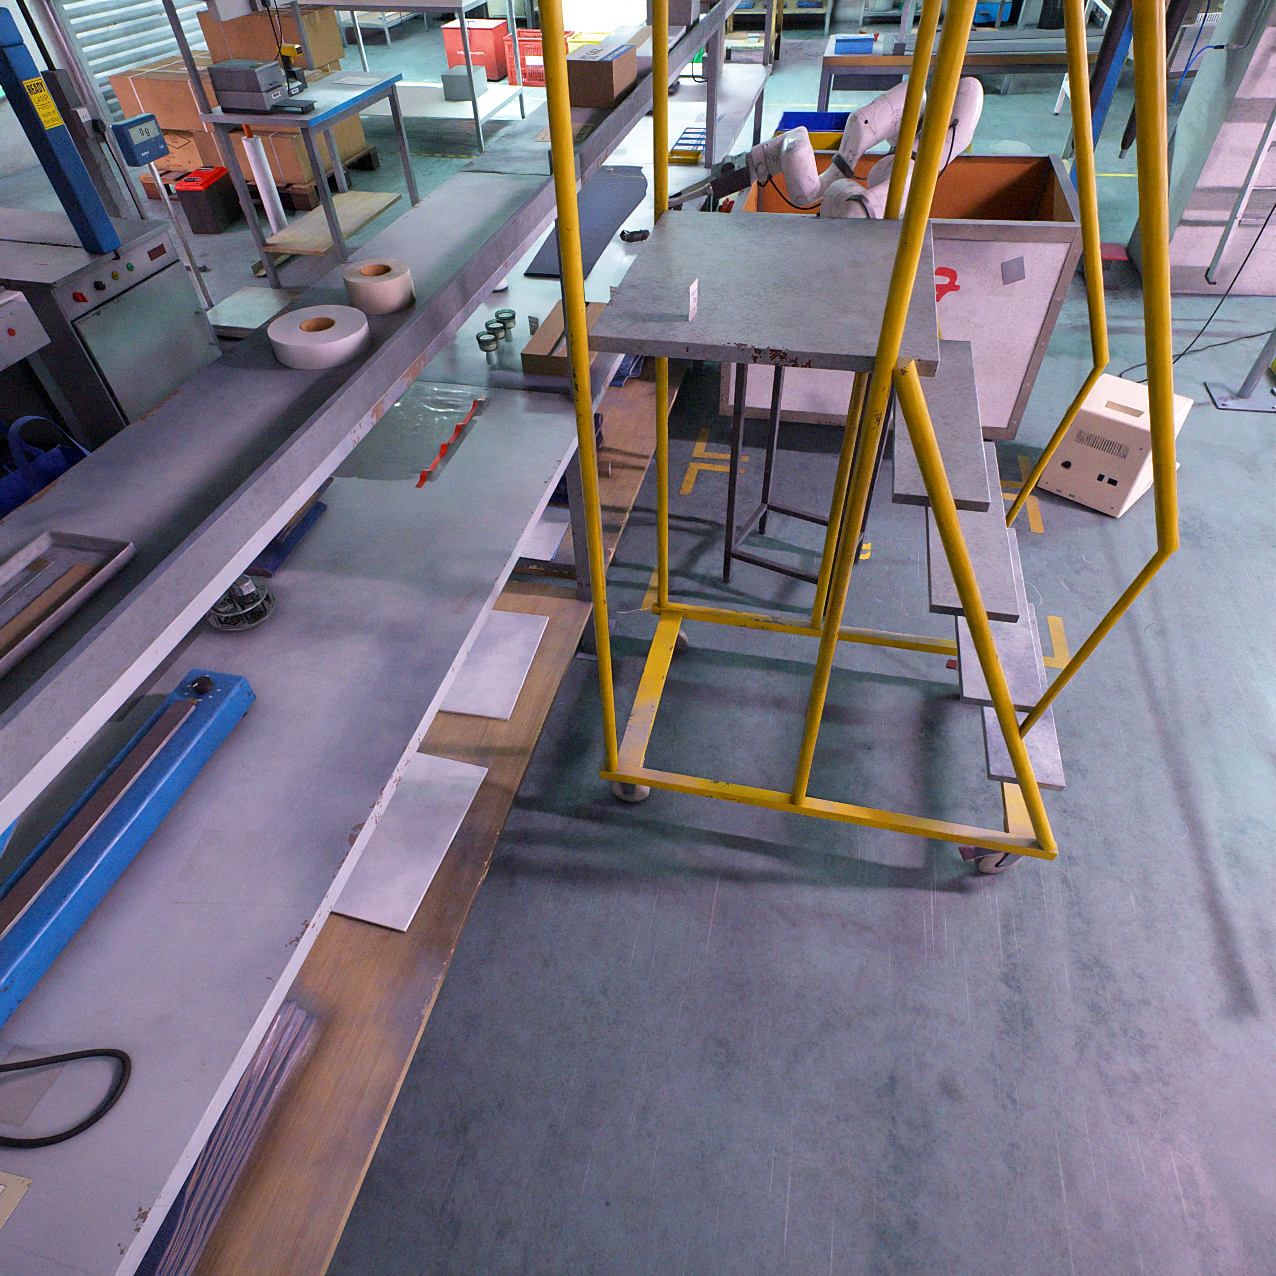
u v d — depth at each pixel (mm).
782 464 3075
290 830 1052
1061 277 2480
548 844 1928
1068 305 3991
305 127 3750
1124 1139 1481
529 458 1677
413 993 1470
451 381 1926
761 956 1724
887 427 2290
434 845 1674
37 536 768
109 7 6434
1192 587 2517
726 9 2792
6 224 3059
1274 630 2376
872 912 1788
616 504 2539
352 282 1091
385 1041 1414
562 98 949
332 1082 1371
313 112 3826
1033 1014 1632
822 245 1393
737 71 4251
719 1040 1608
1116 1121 1501
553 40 912
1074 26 1252
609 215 2724
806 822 1953
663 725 2179
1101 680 2255
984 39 4536
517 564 2338
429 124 6850
